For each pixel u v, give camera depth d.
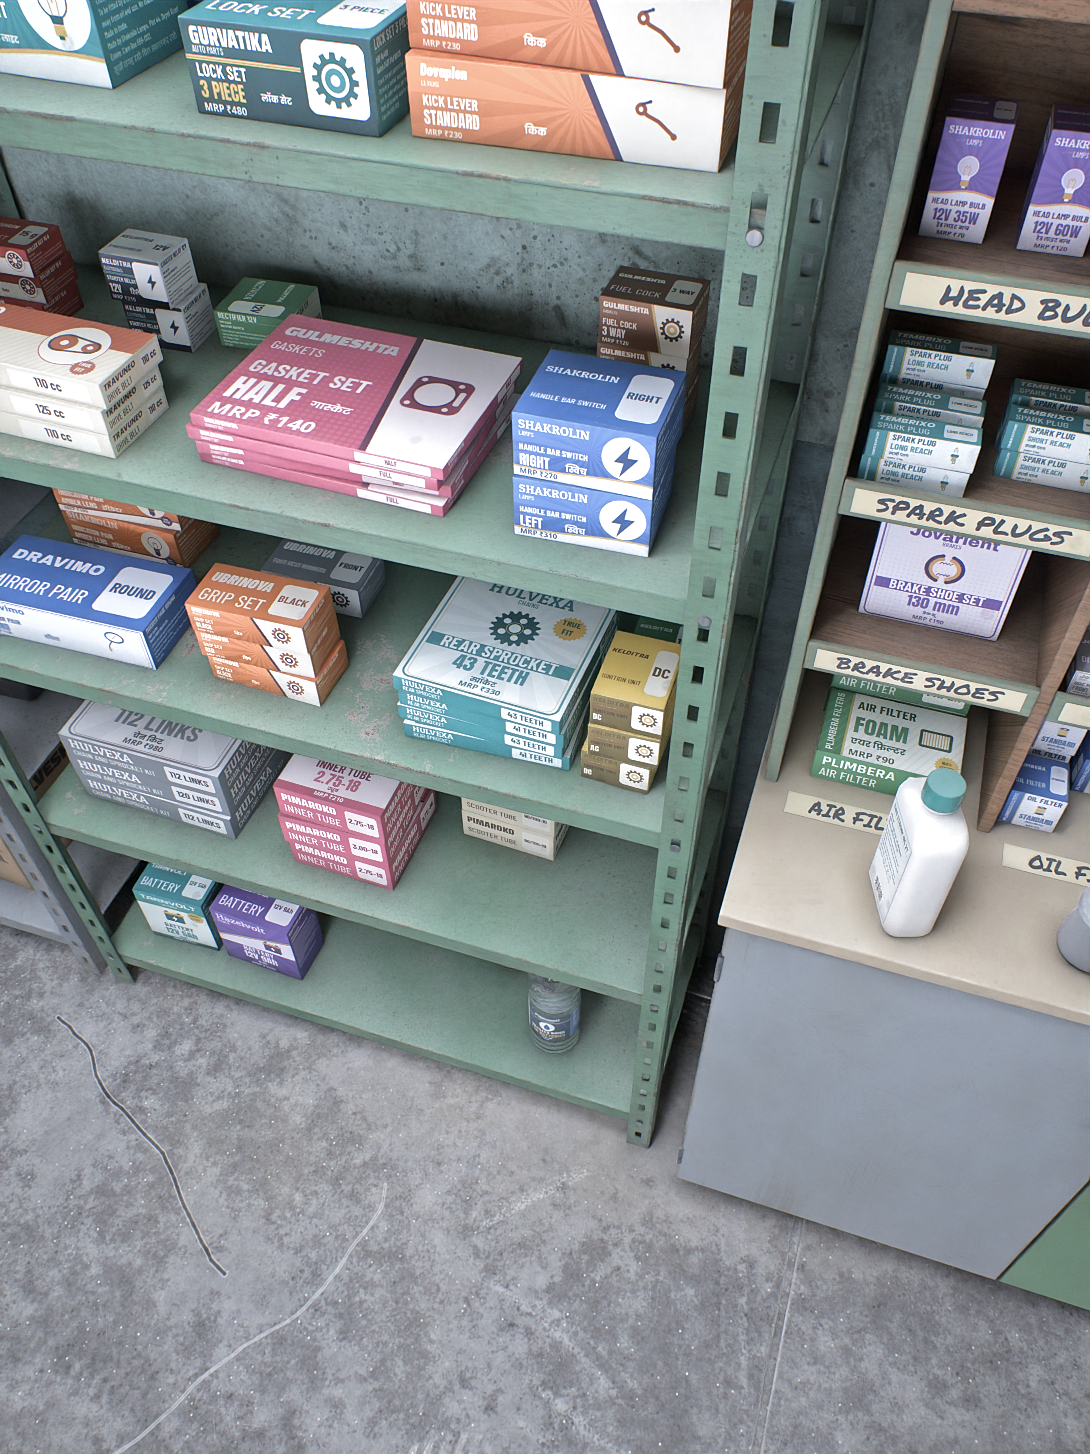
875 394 1.060
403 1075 1.854
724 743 1.576
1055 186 0.814
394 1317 1.615
